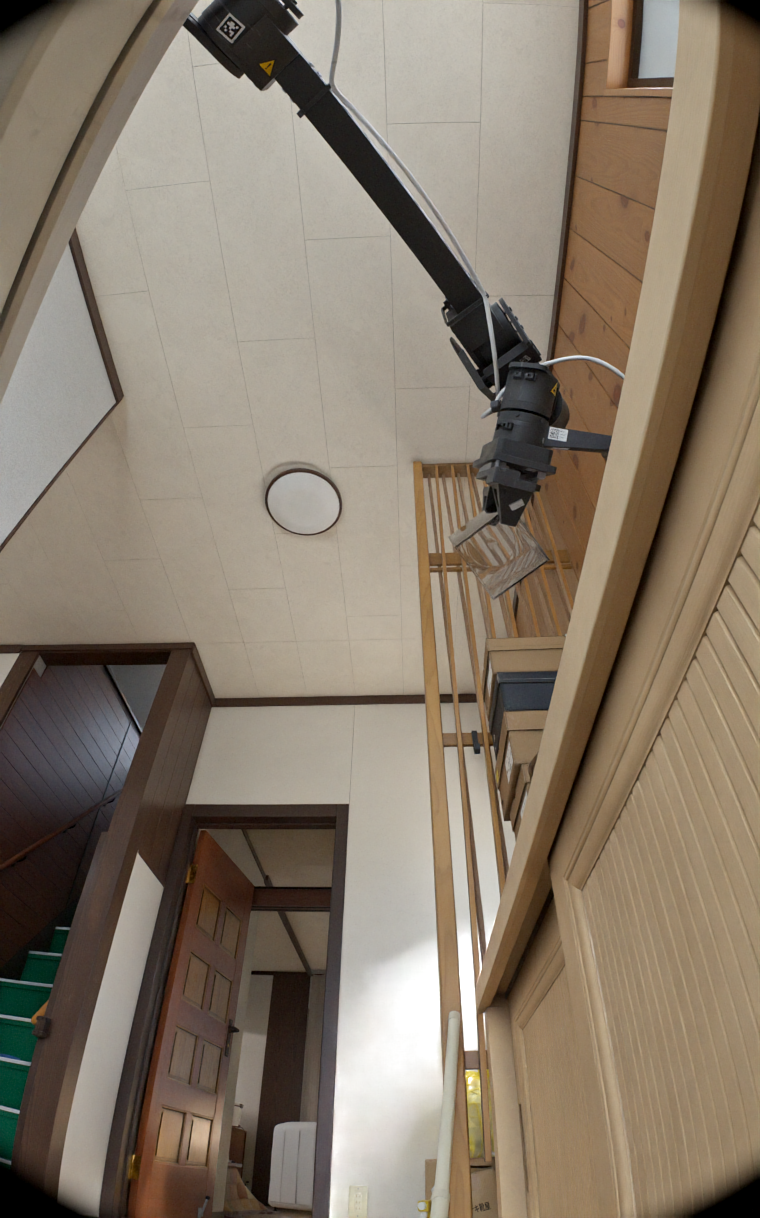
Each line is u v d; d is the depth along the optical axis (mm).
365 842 2984
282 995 6560
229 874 3383
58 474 1925
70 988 2034
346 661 3465
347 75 1672
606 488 330
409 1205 1867
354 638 3336
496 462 618
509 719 1243
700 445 269
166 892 2799
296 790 3217
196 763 3365
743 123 188
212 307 2159
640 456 283
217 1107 2729
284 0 432
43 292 127
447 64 1649
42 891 3221
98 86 88
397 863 2896
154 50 94
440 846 1302
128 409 2429
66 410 1974
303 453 2568
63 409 1955
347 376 2340
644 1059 345
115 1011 2229
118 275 2071
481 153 1820
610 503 324
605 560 335
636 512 304
